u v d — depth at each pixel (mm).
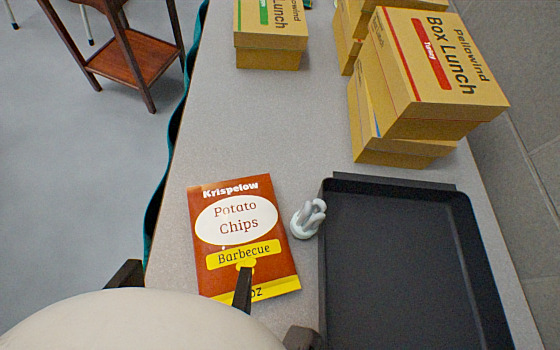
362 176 463
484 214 514
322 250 399
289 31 551
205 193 437
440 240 474
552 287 441
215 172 488
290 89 606
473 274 438
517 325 427
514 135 525
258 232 400
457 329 410
